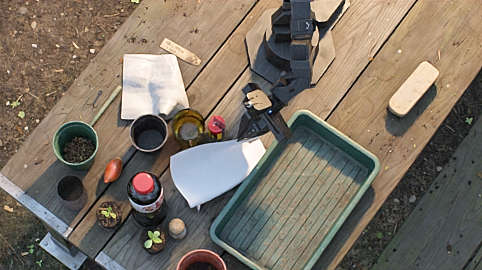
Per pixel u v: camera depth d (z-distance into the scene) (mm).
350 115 2843
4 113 3671
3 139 3647
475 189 3623
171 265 2736
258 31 2890
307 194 2786
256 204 2775
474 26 2913
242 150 2811
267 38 2807
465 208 3605
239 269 2736
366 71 2875
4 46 3732
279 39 2784
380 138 2828
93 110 2838
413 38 2901
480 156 3653
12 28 3751
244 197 2772
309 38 2566
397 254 3564
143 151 2761
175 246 2748
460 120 3688
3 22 3756
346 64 2879
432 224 3591
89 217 2764
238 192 2730
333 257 2746
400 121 2841
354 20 2912
